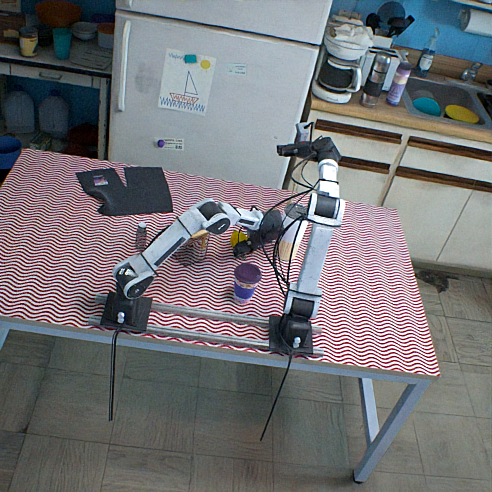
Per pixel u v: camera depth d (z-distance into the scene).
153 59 2.224
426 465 2.344
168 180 2.256
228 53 2.208
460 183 2.800
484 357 2.864
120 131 2.429
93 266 1.842
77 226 1.966
